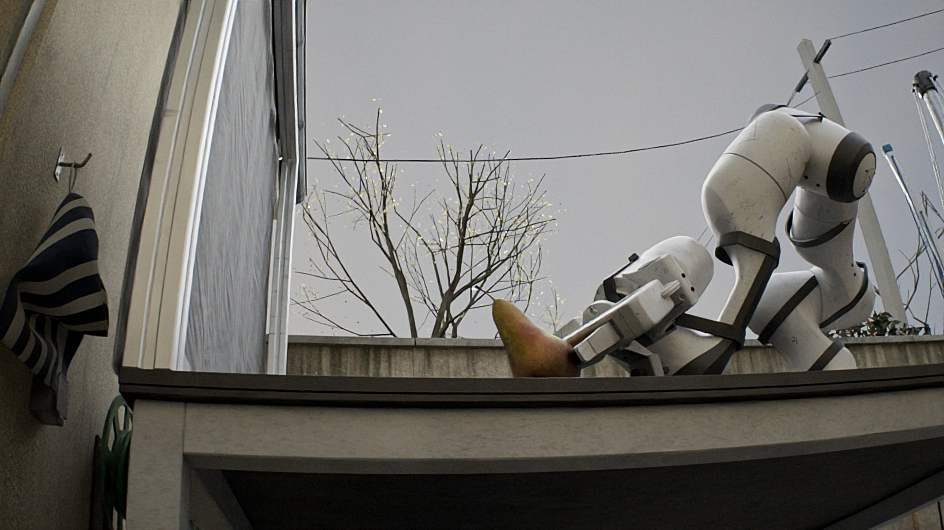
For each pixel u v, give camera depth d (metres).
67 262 1.168
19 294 1.118
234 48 1.116
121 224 1.816
